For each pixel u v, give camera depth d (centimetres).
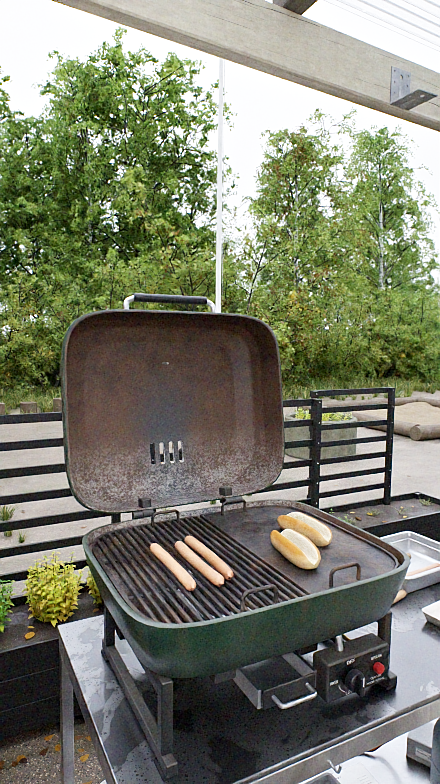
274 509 146.4
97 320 140.8
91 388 145.5
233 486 157.8
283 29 112.7
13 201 1658.0
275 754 93.9
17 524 241.3
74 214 1764.7
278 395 157.5
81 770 197.5
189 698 108.1
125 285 1481.7
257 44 110.1
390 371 1956.9
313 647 112.8
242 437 166.0
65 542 252.5
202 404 161.7
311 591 99.1
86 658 121.1
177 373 158.4
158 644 85.0
